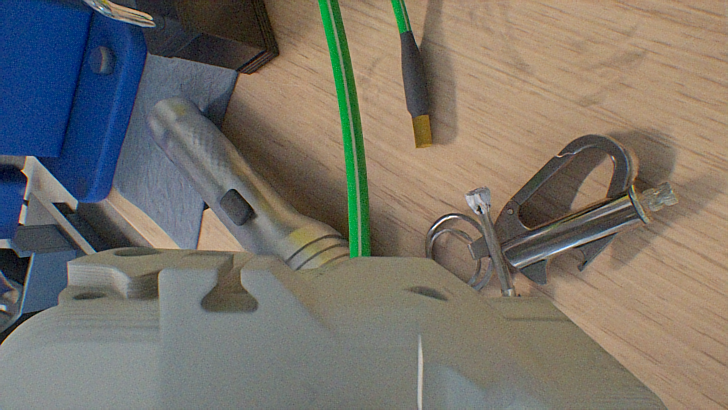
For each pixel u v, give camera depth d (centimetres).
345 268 6.4
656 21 17.4
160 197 33.2
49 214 186.8
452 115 21.7
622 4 18.0
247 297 5.2
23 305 171.9
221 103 29.6
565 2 19.1
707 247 16.8
